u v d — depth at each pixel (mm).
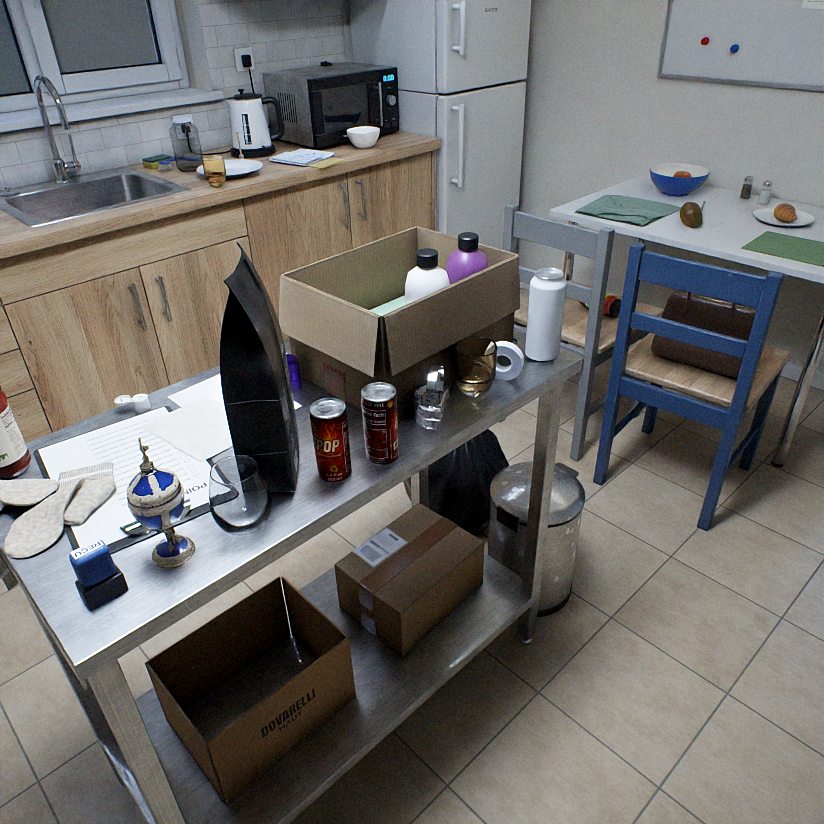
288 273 1195
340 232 2772
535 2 3077
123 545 912
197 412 1188
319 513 960
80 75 2553
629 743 1571
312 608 1434
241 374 887
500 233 3423
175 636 1863
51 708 1689
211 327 2521
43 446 1117
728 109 2667
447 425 1135
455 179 3013
